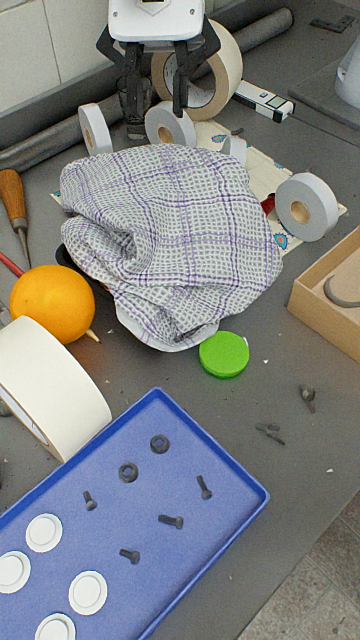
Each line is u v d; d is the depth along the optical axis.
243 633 1.086
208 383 0.482
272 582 0.384
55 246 0.588
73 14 0.645
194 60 0.545
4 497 0.422
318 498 0.419
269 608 1.112
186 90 0.554
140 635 0.347
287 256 0.576
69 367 0.369
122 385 0.482
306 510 0.414
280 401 0.470
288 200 0.566
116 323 0.524
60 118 0.698
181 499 0.417
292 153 0.684
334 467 0.434
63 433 0.369
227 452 0.420
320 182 0.533
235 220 0.514
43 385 0.359
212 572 0.388
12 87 0.646
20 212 0.595
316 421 0.459
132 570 0.387
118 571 0.386
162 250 0.500
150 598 0.376
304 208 0.581
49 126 0.693
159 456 0.438
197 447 0.442
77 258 0.495
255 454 0.441
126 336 0.514
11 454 0.444
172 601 0.358
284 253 0.577
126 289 0.474
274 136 0.706
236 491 0.420
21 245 0.590
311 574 1.150
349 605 1.114
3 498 0.422
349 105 0.728
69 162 0.677
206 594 0.379
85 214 0.512
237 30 0.842
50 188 0.647
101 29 0.686
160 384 0.482
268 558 0.393
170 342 0.492
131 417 0.456
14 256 0.580
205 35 0.541
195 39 0.565
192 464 0.434
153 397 0.465
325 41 0.855
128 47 0.548
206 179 0.532
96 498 0.418
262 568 0.389
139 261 0.466
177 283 0.480
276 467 0.434
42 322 0.441
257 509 0.393
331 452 0.442
